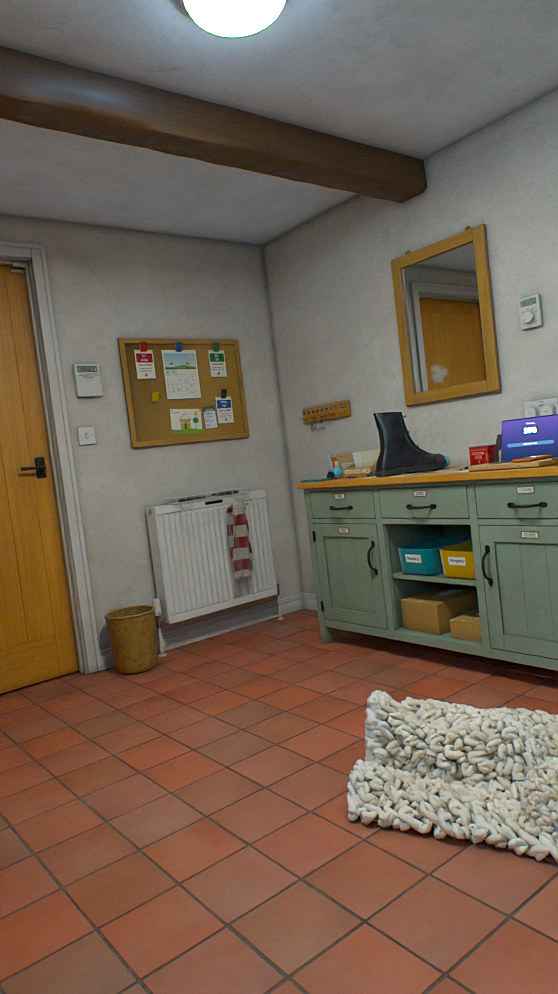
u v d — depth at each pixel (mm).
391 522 2879
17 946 1398
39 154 2571
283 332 3958
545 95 2575
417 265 3129
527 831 1532
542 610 2378
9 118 2061
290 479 4083
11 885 1615
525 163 2672
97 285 3366
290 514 4090
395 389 3345
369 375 3469
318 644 3318
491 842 1529
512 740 1758
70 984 1276
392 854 1564
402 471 2874
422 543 3055
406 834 1633
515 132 2687
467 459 3066
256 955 1294
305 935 1332
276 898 1453
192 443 3680
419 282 3133
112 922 1438
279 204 3375
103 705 2804
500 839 1523
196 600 3521
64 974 1304
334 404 3673
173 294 3631
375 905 1395
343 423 3664
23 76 1951
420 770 1798
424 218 3080
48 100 2001
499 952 1231
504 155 2736
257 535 3775
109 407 3389
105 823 1851
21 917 1491
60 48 1956
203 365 3717
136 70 2107
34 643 3199
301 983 1213
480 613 2579
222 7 1740
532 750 1731
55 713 2776
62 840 1790
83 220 3282
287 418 4031
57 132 2425
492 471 2428
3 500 3129
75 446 3276
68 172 2751
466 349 2981
